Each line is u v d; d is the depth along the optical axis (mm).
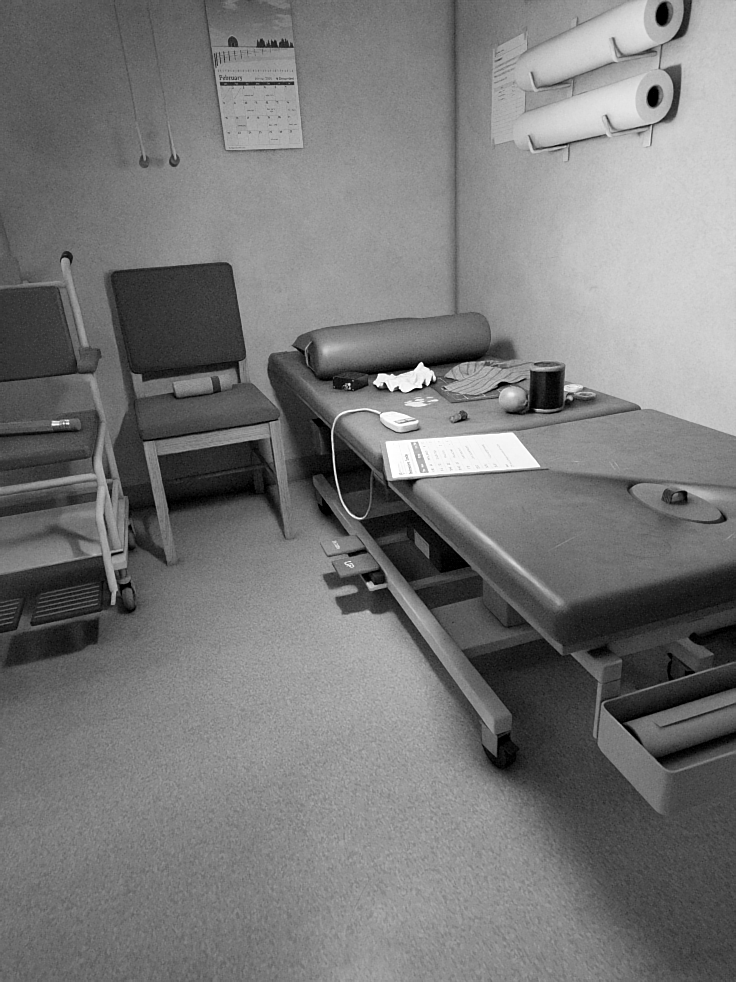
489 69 2213
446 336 2011
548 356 2178
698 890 1046
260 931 1028
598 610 788
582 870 1087
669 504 1021
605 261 1832
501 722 1237
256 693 1544
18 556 1842
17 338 1921
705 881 1059
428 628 1512
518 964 960
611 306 1840
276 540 2289
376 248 2571
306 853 1146
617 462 1201
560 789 1237
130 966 995
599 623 793
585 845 1128
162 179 2255
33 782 1340
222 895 1086
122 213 2253
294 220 2437
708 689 882
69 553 1839
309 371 2124
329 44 2271
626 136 1677
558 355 2123
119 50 2093
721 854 1100
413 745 1361
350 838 1168
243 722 1457
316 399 1827
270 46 2210
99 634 1819
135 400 2350
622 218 1740
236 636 1765
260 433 2134
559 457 1245
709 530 934
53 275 2255
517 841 1142
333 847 1154
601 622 794
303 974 966
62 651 1756
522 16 1997
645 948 971
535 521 997
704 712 819
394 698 1497
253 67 2215
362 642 1703
